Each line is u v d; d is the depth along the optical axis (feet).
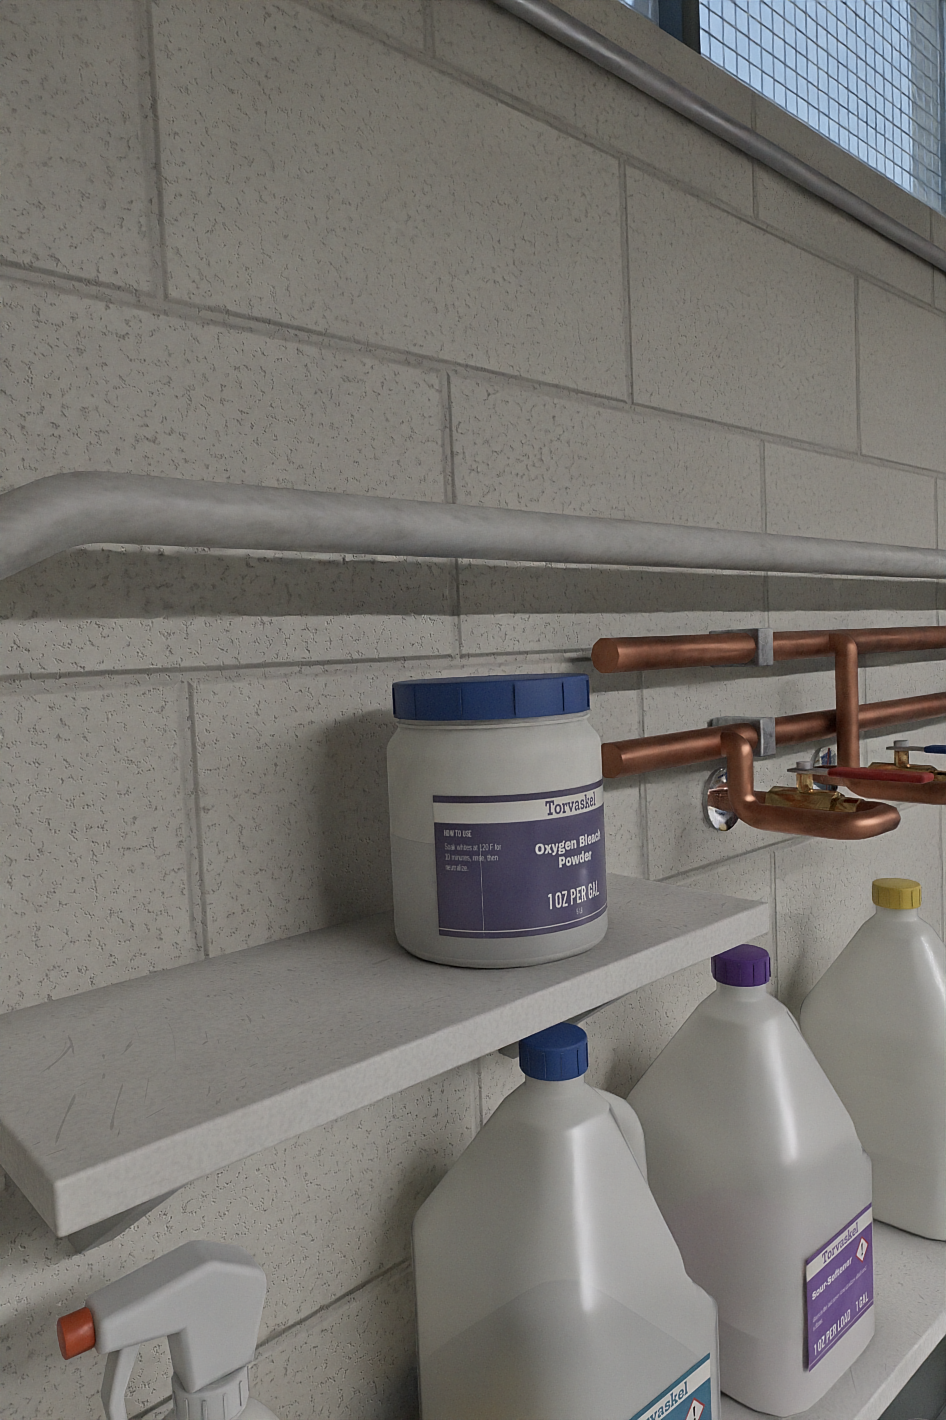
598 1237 1.732
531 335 2.313
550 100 2.346
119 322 1.639
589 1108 1.867
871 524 3.522
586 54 2.380
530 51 2.297
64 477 1.336
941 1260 2.646
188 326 1.723
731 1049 2.263
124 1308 1.313
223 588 1.777
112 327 1.631
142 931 1.682
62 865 1.588
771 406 3.048
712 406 2.828
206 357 1.747
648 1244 1.777
